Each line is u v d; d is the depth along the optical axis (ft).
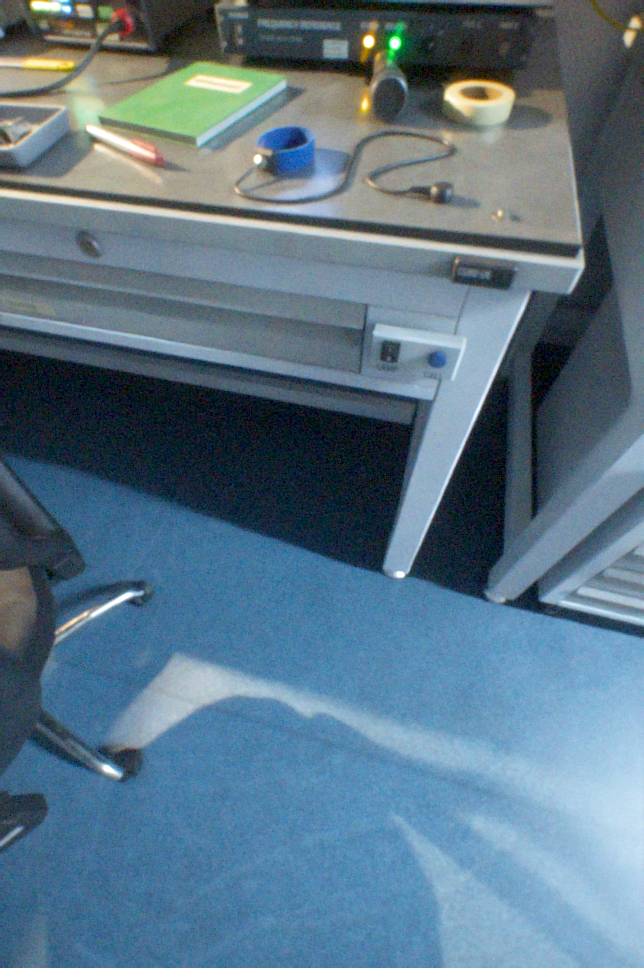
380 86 1.683
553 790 2.865
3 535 1.617
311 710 3.139
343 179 1.522
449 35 1.912
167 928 2.550
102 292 1.974
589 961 2.447
